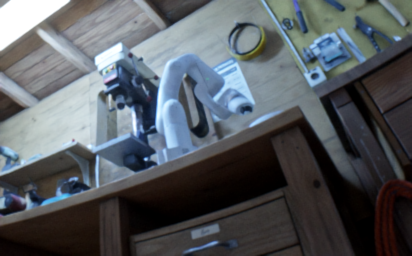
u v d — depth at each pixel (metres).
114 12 2.273
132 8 2.246
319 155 0.827
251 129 0.769
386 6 1.187
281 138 0.725
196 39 1.907
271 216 0.655
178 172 0.846
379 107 0.686
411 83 0.657
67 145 1.797
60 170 1.961
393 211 0.532
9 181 2.078
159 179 0.870
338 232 0.517
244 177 0.884
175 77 1.285
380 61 0.737
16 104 2.886
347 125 0.715
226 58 1.680
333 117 0.870
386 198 0.534
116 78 1.572
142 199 0.959
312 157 0.649
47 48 2.492
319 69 1.255
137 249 0.816
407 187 0.519
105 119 1.952
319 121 1.168
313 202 0.588
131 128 1.826
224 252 0.670
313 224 0.560
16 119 2.683
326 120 1.150
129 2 2.221
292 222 0.616
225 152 0.785
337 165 1.023
